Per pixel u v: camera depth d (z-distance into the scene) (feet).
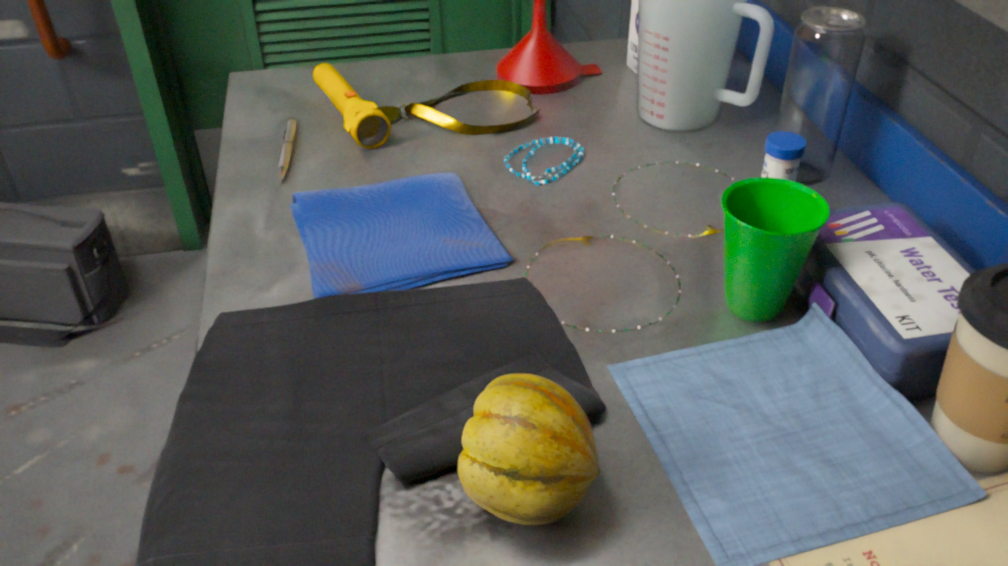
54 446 6.006
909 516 1.917
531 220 2.864
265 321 2.447
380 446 2.049
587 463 1.809
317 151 3.239
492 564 1.837
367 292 2.523
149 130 7.065
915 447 2.067
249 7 7.182
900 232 2.468
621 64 3.829
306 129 3.376
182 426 2.136
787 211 2.415
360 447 2.076
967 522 1.908
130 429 6.124
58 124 6.923
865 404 2.184
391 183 2.934
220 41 7.316
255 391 2.228
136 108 6.968
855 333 2.248
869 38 3.041
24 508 5.593
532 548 1.868
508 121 3.415
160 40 7.060
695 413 2.169
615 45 3.995
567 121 3.411
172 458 2.059
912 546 1.861
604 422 2.154
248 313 2.475
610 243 2.757
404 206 2.880
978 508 1.938
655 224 2.839
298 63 7.600
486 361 2.310
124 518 5.525
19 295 6.827
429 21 7.605
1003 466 2.005
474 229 2.792
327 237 2.750
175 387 6.451
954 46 2.623
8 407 6.303
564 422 1.793
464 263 2.637
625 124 3.387
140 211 7.521
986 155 2.548
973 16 2.529
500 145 3.263
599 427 2.141
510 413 1.786
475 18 7.629
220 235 2.810
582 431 1.821
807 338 2.379
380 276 2.588
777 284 2.332
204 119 7.701
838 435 2.108
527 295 2.519
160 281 7.470
